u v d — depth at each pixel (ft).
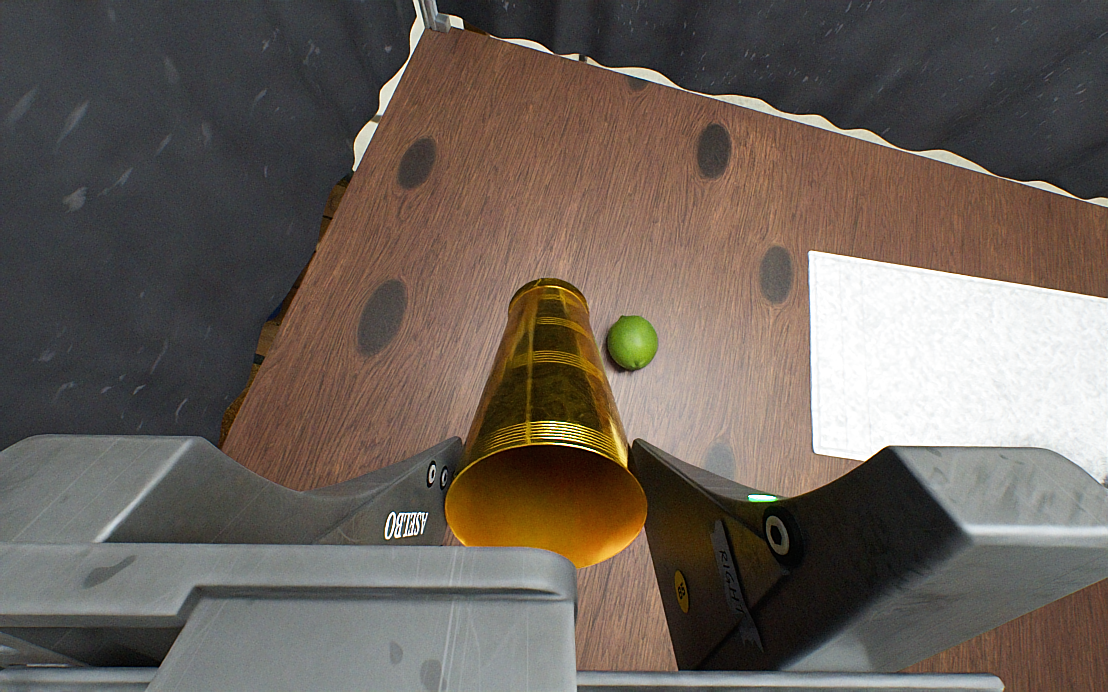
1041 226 2.085
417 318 1.766
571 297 0.730
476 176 1.964
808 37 1.838
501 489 0.541
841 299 1.898
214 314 1.456
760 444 1.715
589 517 0.515
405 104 2.045
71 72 0.882
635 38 2.032
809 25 1.797
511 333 0.615
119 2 0.947
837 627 0.170
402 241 1.854
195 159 1.193
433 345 1.740
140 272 1.170
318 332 1.725
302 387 1.663
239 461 1.578
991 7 1.565
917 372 1.827
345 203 1.886
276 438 1.608
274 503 0.178
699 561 0.300
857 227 2.018
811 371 1.802
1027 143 1.973
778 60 1.971
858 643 0.180
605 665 1.477
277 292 1.701
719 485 0.304
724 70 2.032
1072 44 1.590
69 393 1.071
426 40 2.156
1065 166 2.044
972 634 0.171
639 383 1.751
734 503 0.252
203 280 1.371
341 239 1.839
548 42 2.149
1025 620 1.600
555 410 0.411
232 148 1.310
